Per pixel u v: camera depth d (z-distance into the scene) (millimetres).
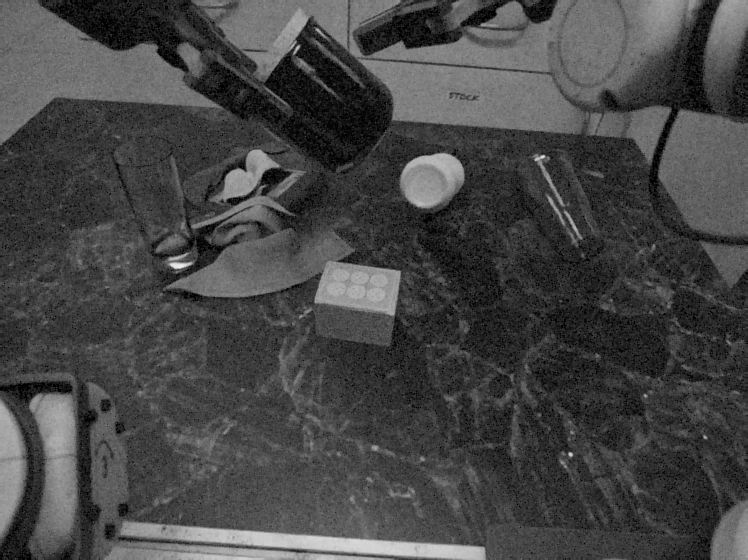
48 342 525
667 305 616
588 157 864
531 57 1057
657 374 539
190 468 438
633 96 199
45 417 219
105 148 801
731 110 178
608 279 644
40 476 201
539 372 533
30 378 227
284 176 734
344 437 468
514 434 479
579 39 210
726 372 546
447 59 1070
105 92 1167
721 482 455
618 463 463
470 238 688
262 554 370
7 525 180
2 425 190
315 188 721
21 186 717
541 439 477
